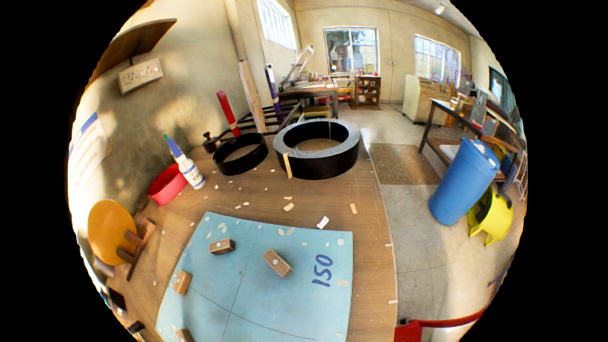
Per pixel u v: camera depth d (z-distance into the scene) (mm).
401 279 580
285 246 155
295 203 217
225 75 663
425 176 1116
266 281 125
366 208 186
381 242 144
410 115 2032
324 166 226
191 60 414
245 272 134
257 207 223
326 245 147
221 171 311
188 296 106
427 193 971
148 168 330
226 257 150
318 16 1961
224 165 286
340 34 3143
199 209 240
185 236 193
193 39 368
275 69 1350
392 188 1114
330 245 147
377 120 2276
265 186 259
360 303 100
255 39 762
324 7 1746
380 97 3077
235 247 161
